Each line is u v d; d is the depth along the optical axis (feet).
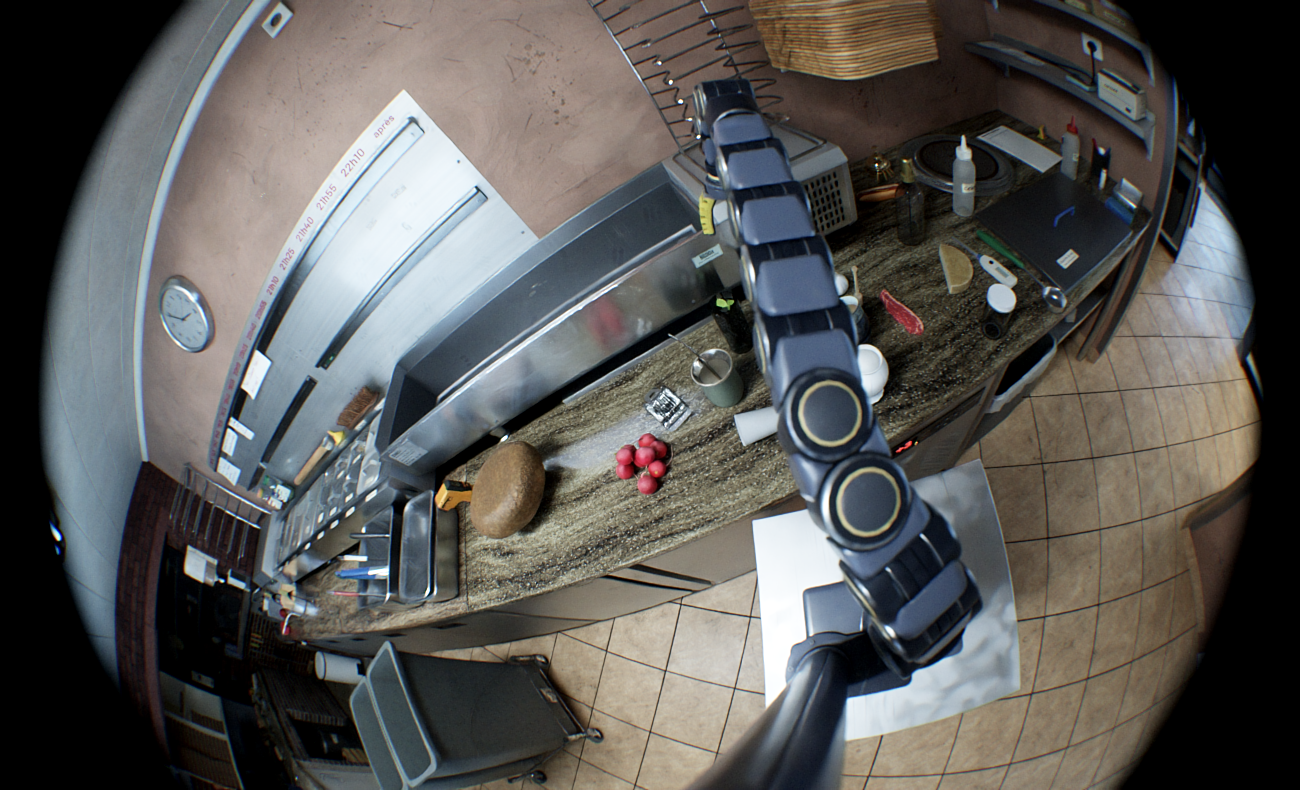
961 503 1.481
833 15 1.284
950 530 0.564
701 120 1.250
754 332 0.817
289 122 1.569
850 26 1.310
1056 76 1.074
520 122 2.446
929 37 1.262
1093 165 1.441
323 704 6.077
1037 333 1.624
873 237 2.678
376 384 3.972
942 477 1.600
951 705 0.986
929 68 2.314
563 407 3.407
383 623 3.203
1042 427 3.261
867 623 1.010
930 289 2.213
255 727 3.755
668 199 3.154
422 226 2.842
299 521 4.341
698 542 2.626
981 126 2.598
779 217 0.803
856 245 2.727
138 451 2.358
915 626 0.566
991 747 1.691
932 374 1.964
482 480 2.793
